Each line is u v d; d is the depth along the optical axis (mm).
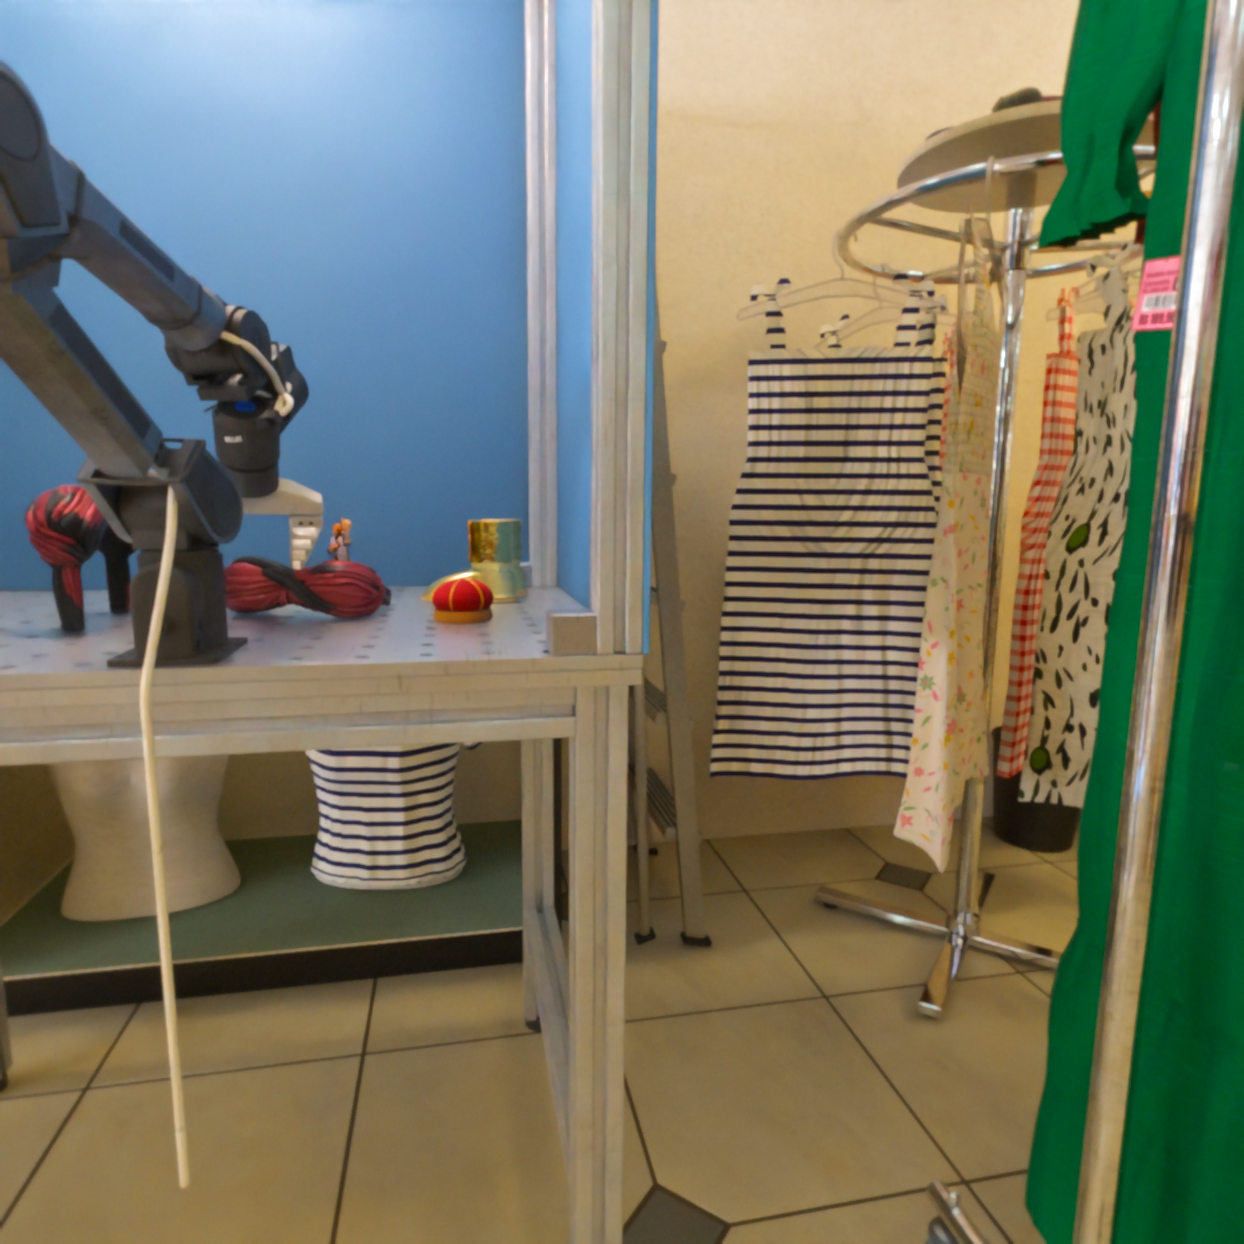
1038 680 1403
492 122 1151
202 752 631
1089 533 1310
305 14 1084
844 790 2144
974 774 1390
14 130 441
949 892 1806
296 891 1583
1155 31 610
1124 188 657
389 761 1514
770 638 1548
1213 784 577
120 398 555
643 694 1444
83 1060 1241
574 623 668
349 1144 1084
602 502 656
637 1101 1165
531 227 1145
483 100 1144
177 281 616
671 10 1762
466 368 1194
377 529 1203
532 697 678
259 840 1820
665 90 1785
